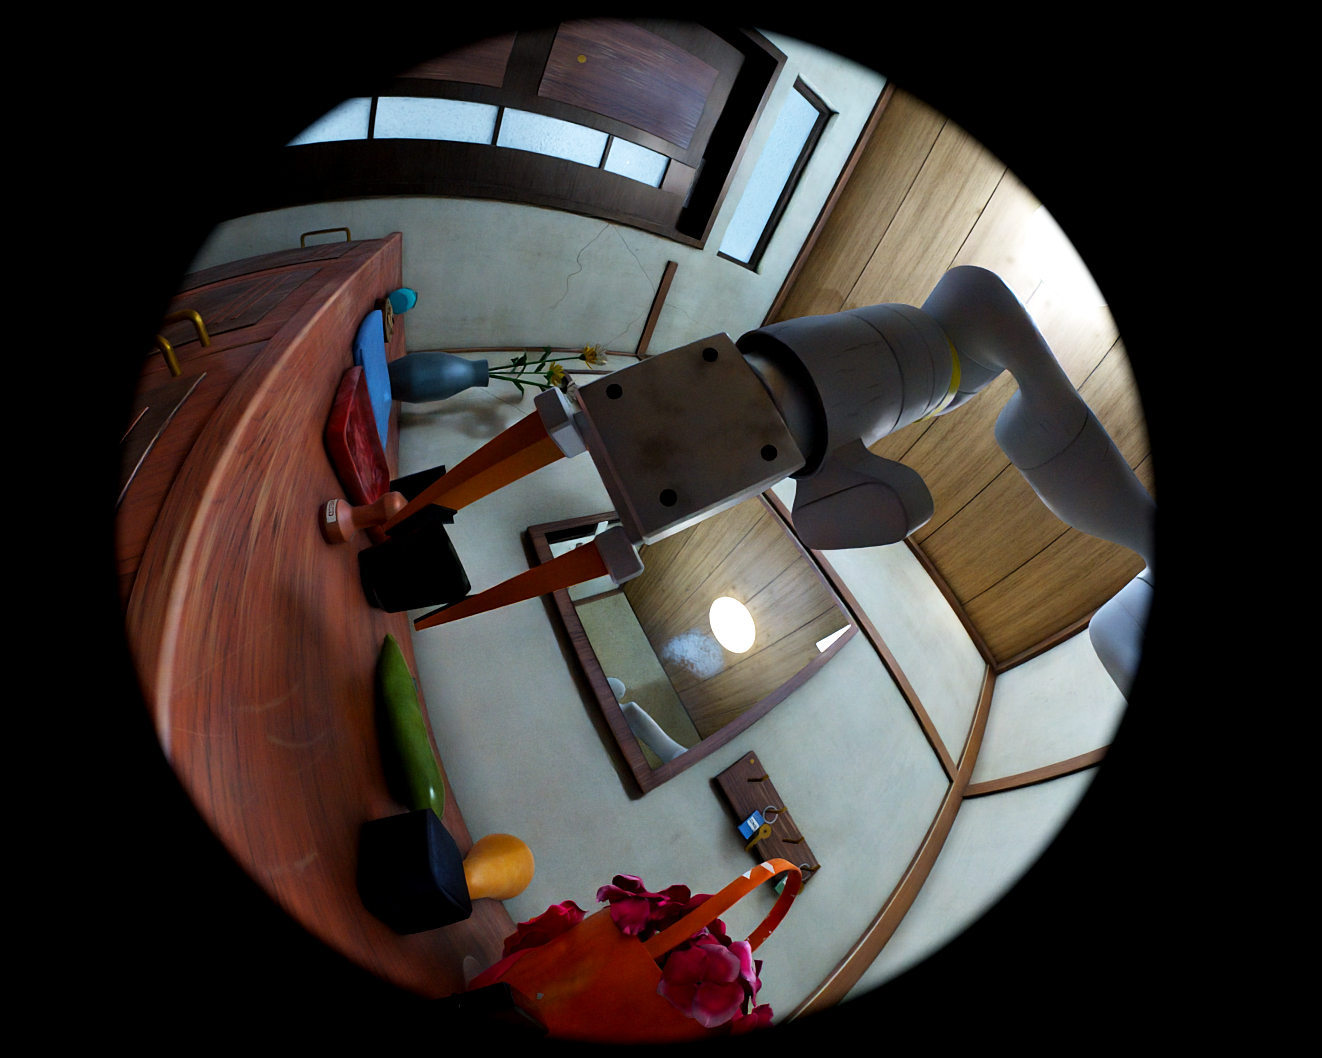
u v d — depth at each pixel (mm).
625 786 361
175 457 73
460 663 399
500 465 133
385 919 63
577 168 633
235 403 90
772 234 989
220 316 147
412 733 183
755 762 410
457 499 143
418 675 361
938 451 880
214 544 66
